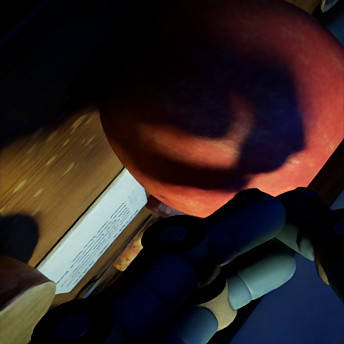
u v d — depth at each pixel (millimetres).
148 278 94
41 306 191
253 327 771
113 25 143
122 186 287
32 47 116
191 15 137
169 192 153
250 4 136
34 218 204
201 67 130
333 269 102
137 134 142
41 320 90
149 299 92
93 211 269
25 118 137
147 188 161
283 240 118
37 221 210
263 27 132
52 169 182
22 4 108
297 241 114
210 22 133
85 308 90
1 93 118
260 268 117
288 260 120
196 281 101
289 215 115
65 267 311
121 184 281
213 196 148
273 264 118
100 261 456
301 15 141
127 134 146
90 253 354
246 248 107
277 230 109
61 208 227
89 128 185
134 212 396
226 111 130
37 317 200
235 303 117
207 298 111
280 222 108
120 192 294
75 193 230
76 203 243
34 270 176
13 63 114
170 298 95
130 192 321
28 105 133
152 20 143
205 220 108
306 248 112
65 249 275
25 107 132
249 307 762
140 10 152
